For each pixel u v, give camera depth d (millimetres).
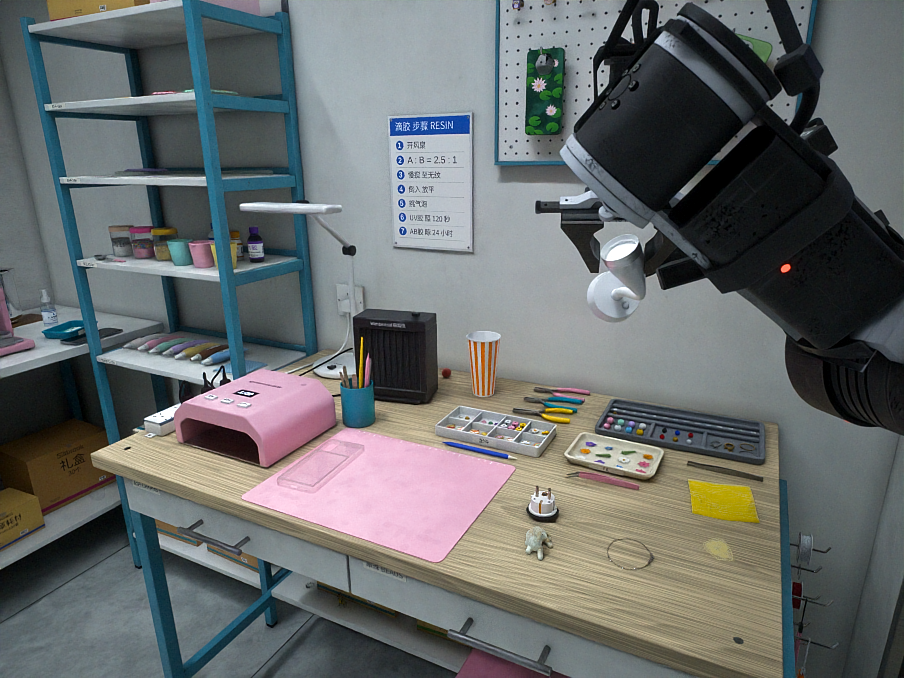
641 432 1140
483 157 1335
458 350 1506
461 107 1325
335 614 1466
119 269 1562
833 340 318
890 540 1077
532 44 1201
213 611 1765
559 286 1338
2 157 2052
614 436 1144
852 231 282
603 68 1154
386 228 1503
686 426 1167
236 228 1737
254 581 1683
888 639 1006
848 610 1247
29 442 1973
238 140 1642
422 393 1307
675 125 259
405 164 1421
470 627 820
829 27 996
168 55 1671
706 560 803
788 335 356
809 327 313
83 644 1651
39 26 1442
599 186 276
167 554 2021
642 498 948
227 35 1529
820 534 1230
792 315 309
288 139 1529
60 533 1835
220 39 1574
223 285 1398
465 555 819
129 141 1840
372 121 1437
